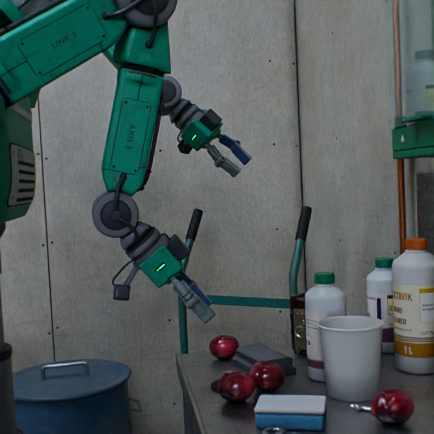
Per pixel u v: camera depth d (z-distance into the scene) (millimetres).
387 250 1647
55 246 2266
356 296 1888
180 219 2329
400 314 1180
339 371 1044
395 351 1204
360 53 1754
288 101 2370
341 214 1979
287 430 940
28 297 2260
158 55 1008
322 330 1060
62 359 2289
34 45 908
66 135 2254
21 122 1169
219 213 2350
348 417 979
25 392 1895
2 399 1166
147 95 1009
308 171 2301
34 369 2133
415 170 1465
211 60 2319
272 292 2395
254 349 1258
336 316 1127
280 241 2391
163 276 1033
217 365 1288
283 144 2375
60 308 2279
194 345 2360
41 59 916
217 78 2325
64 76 2243
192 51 2307
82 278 2286
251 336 2391
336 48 1941
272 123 2365
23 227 2246
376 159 1685
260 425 941
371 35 1672
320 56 2095
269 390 1102
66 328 2286
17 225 2242
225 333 2375
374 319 1101
